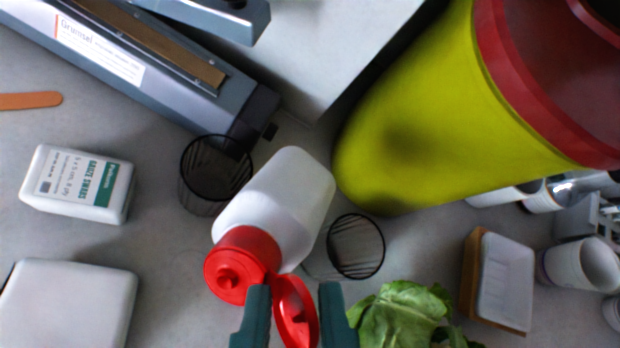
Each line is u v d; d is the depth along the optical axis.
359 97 0.547
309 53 0.383
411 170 0.361
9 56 0.395
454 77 0.275
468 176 0.324
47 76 0.401
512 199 0.505
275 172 0.242
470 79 0.262
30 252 0.352
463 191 0.352
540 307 0.558
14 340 0.269
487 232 0.500
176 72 0.380
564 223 0.599
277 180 0.234
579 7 0.256
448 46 0.285
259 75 0.450
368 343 0.349
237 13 0.284
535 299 0.559
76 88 0.409
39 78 0.398
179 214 0.411
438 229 0.531
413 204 0.419
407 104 0.329
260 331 0.153
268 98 0.411
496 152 0.283
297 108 0.475
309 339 0.162
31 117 0.384
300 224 0.217
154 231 0.397
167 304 0.381
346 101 0.537
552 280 0.546
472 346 0.418
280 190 0.228
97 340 0.284
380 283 0.474
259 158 0.463
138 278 0.369
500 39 0.228
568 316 0.572
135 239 0.388
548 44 0.238
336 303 0.169
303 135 0.495
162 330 0.373
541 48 0.234
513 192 0.488
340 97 0.535
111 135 0.408
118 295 0.297
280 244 0.209
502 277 0.519
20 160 0.370
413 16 0.488
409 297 0.392
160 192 0.410
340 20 0.332
